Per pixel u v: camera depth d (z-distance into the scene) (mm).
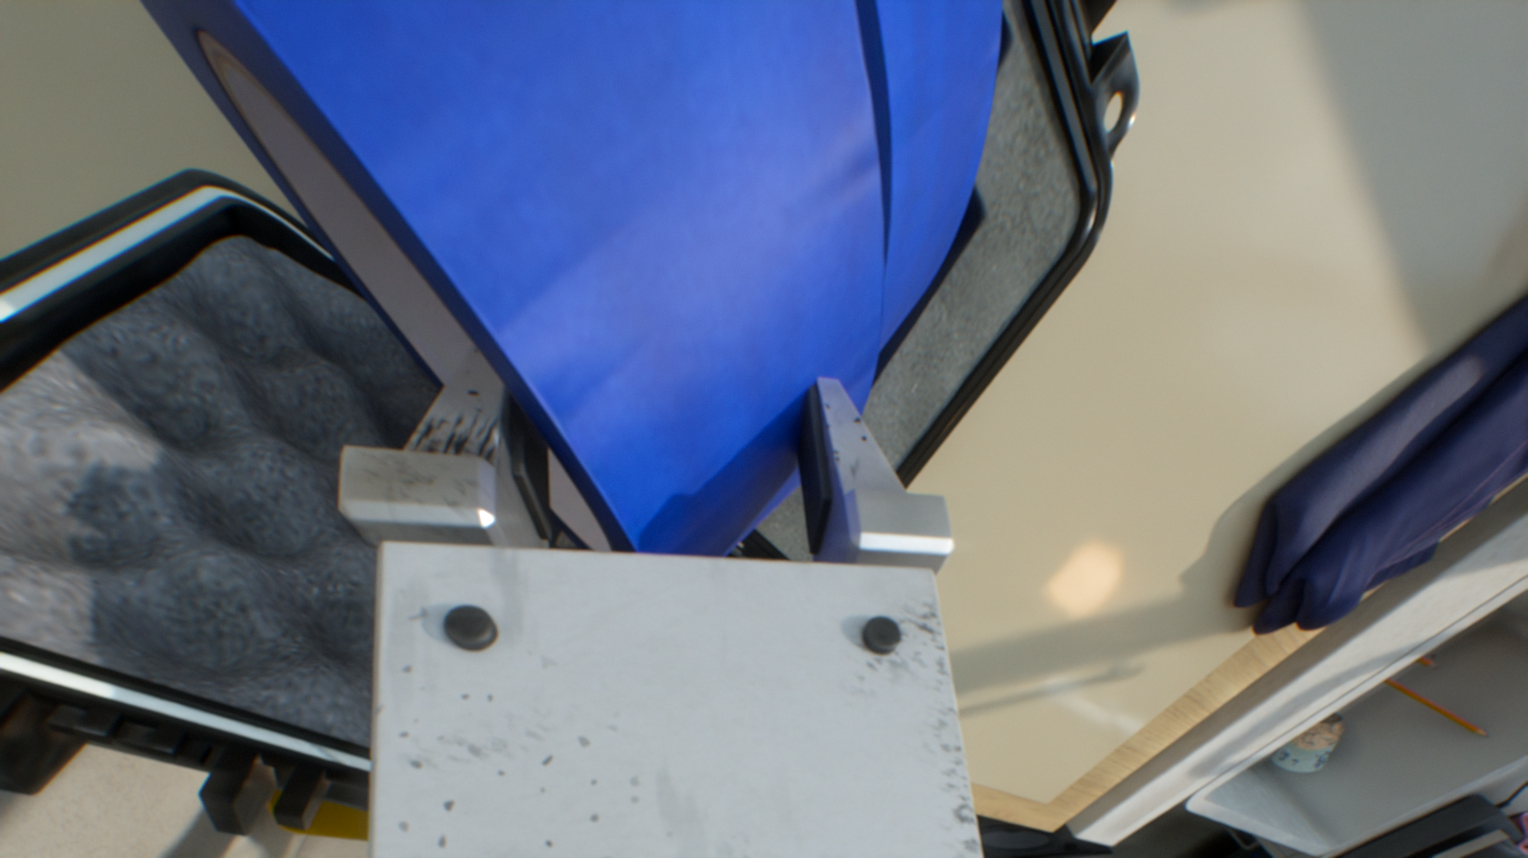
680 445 86
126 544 91
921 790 71
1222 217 210
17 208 156
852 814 69
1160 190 200
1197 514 317
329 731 97
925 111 105
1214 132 190
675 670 67
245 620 96
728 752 67
